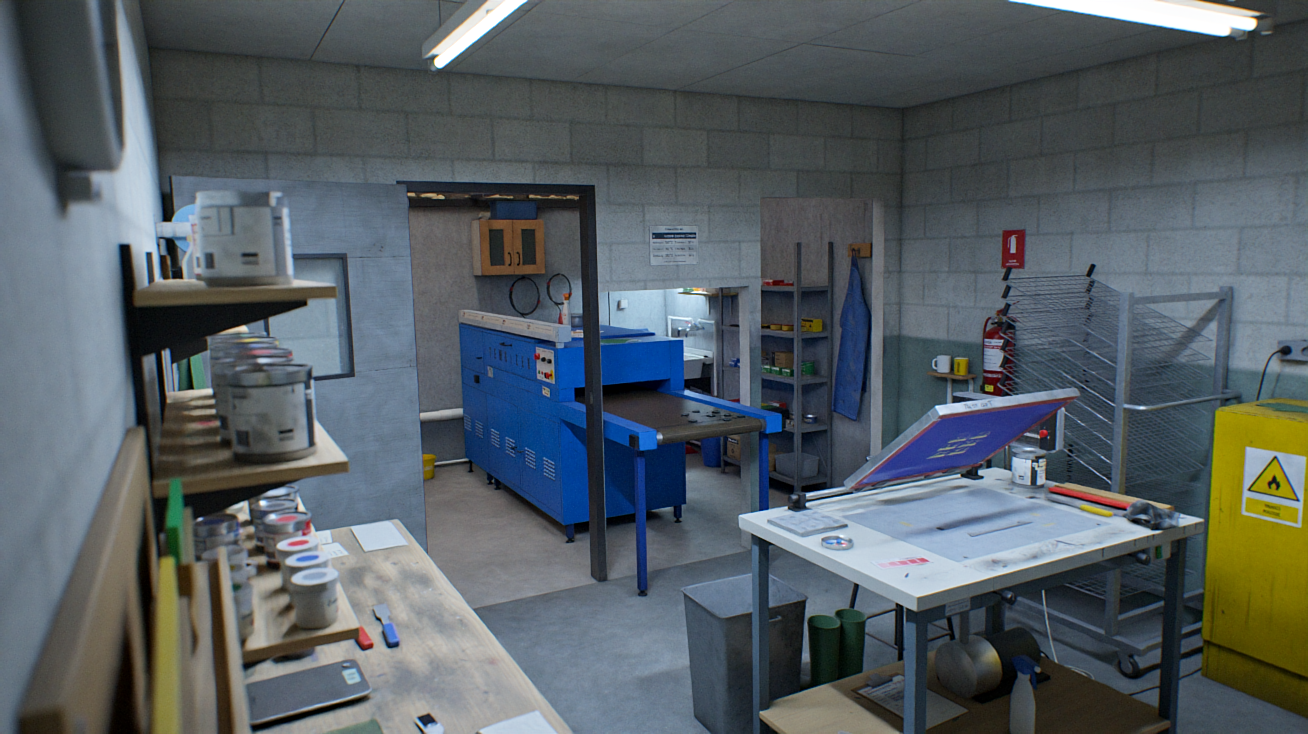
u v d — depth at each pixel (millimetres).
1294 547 3168
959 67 4167
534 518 5840
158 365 1784
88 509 621
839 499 3016
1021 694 2678
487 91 4121
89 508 627
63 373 563
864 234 5718
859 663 3286
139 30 2639
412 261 7073
